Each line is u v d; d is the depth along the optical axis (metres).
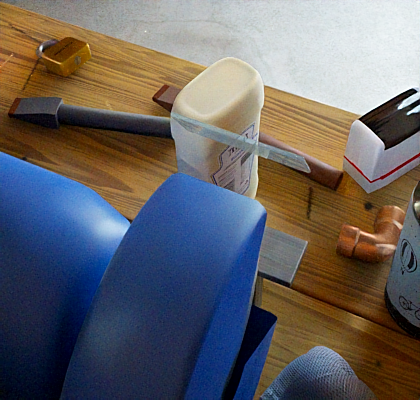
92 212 0.362
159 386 0.266
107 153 0.632
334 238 0.567
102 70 0.705
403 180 0.604
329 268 0.548
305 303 0.529
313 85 2.022
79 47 0.695
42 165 0.625
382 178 0.585
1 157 0.387
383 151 0.562
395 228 0.543
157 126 0.631
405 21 2.200
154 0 2.303
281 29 2.190
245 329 0.425
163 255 0.286
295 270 0.424
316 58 2.098
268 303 0.530
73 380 0.276
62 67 0.682
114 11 2.271
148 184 0.608
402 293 0.487
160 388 0.266
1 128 0.656
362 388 0.416
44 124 0.652
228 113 0.451
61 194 0.360
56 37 0.741
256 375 0.421
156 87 0.687
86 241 0.345
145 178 0.612
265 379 0.491
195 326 0.270
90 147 0.638
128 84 0.691
